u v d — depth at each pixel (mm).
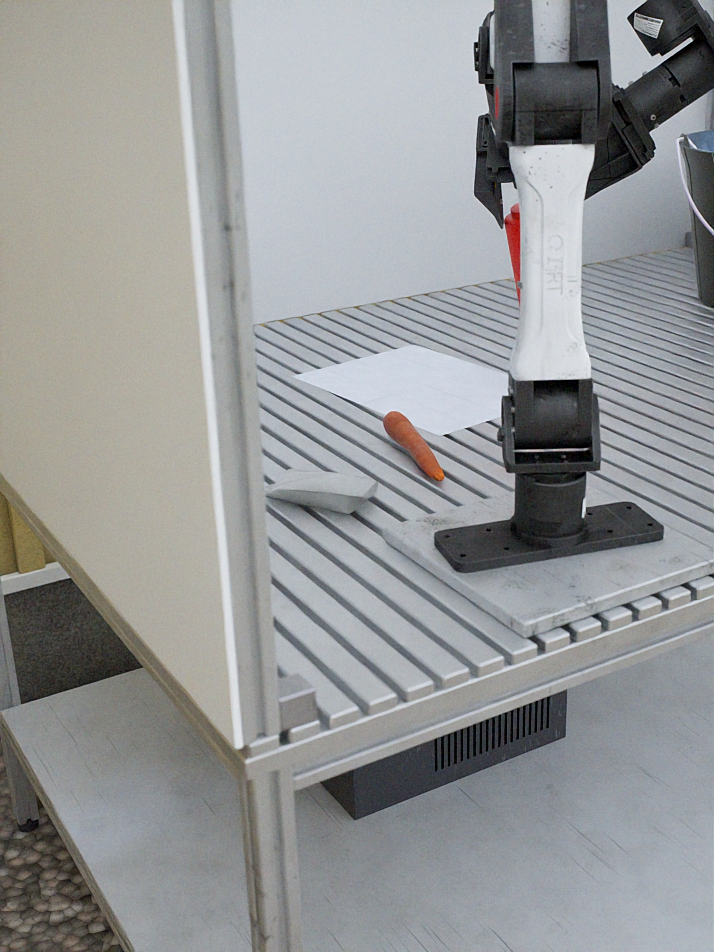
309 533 1184
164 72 706
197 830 1551
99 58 794
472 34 1897
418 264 1982
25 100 959
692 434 1400
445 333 1804
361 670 953
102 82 799
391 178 1907
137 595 991
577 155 1013
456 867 1472
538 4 1039
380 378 1611
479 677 961
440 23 1863
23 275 1081
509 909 1405
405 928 1383
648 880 1441
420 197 1944
